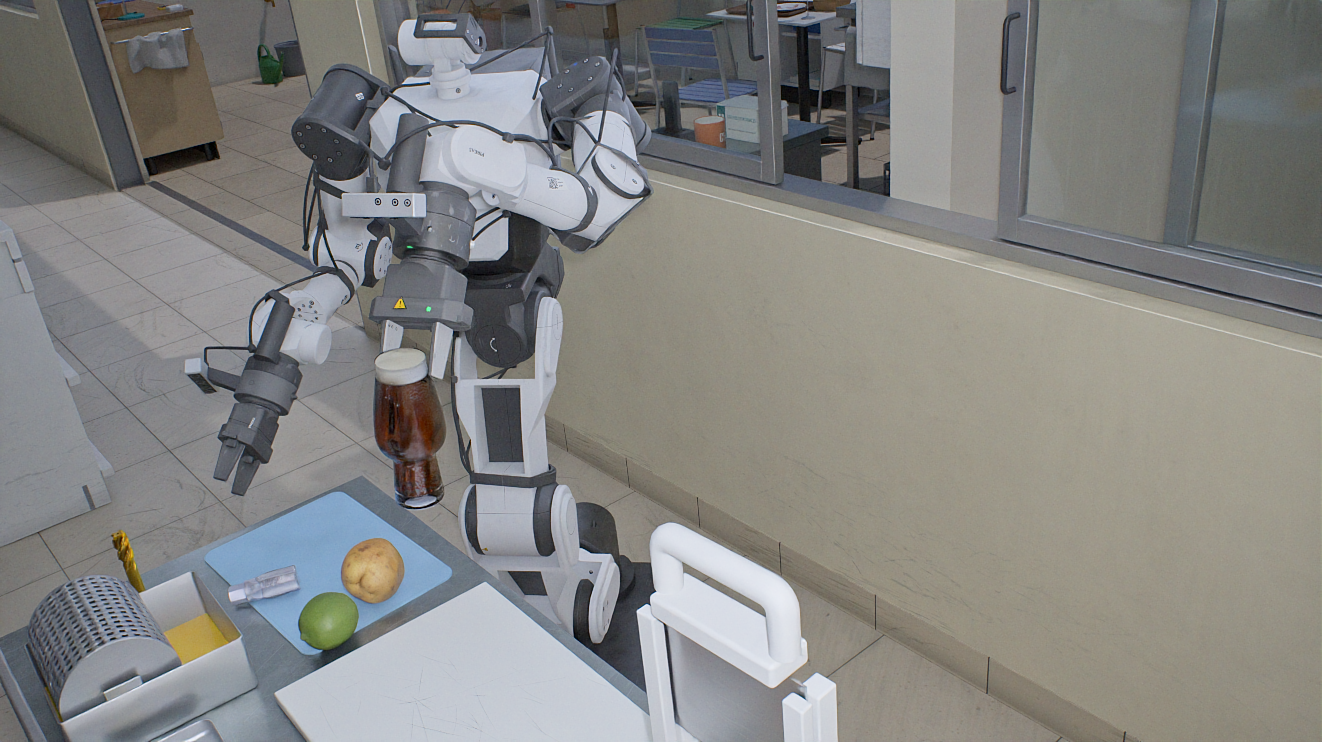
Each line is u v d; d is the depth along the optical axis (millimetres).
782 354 2484
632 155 1594
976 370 2074
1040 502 2071
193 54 6771
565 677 1192
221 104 8580
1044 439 2011
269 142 7343
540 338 1925
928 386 2182
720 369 2681
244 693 1239
